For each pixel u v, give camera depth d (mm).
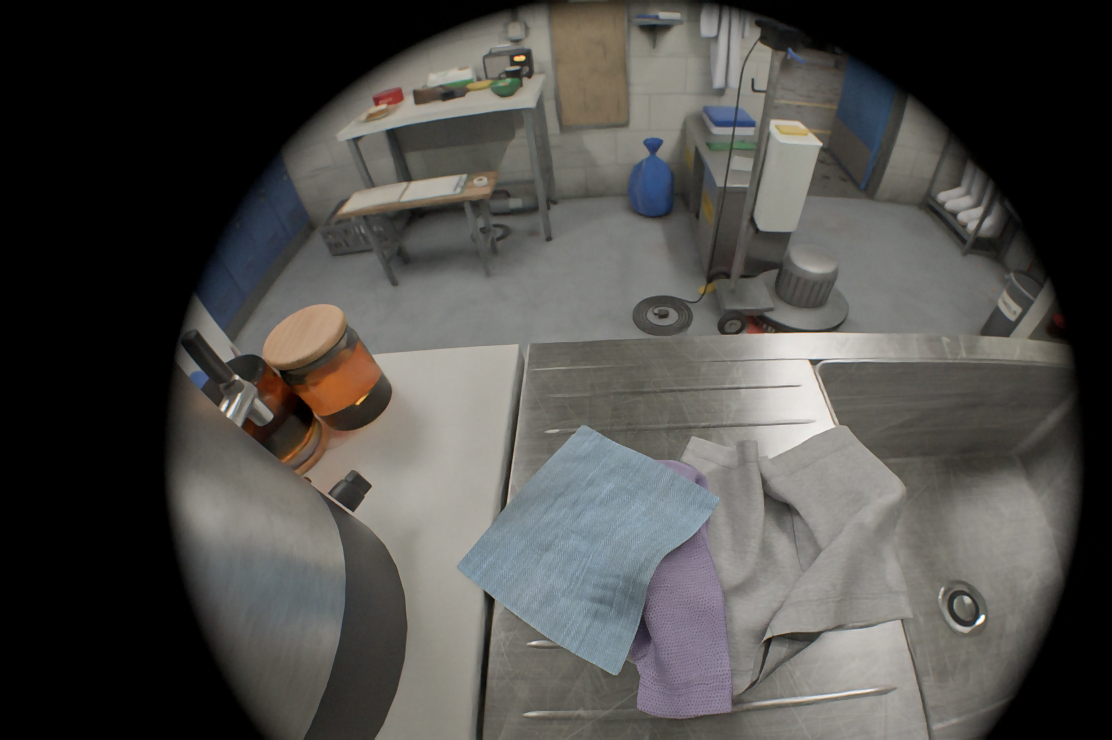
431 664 291
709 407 418
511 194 2477
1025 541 543
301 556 198
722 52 1701
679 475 350
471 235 2304
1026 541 543
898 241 2226
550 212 2428
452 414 421
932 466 622
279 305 2053
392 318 1914
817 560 308
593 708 275
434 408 426
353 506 308
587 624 302
